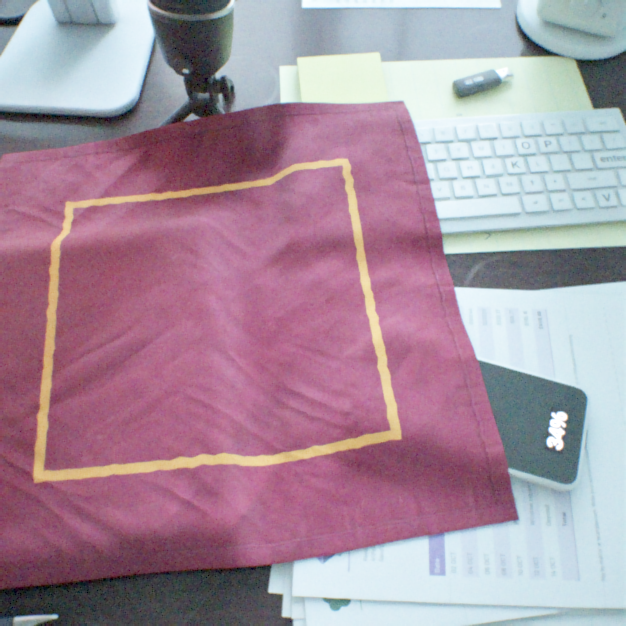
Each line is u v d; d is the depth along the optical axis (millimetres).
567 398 402
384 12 605
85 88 543
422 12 605
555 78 560
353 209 478
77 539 356
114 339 416
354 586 359
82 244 451
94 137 531
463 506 379
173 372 405
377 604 356
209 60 444
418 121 519
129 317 424
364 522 375
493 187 489
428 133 511
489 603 355
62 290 434
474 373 410
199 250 449
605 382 418
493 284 460
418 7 608
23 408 394
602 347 431
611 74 564
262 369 427
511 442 389
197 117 540
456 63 569
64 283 437
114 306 428
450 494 382
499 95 550
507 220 478
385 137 508
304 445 398
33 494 368
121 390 399
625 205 483
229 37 445
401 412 396
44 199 498
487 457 383
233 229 476
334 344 431
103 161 516
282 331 438
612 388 416
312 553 367
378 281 455
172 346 414
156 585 365
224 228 471
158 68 570
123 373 405
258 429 405
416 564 365
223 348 419
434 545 370
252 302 453
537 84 556
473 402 400
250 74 565
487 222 478
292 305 447
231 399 404
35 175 510
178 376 404
